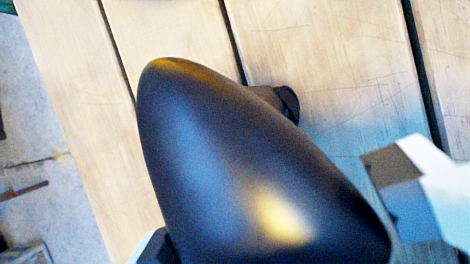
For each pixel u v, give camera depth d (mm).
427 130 172
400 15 164
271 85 202
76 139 294
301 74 192
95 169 293
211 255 62
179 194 67
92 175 297
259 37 197
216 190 61
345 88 183
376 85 176
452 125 165
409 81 169
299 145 62
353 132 187
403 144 57
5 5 281
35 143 1275
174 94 72
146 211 278
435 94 166
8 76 1242
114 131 271
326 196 55
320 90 190
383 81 174
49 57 282
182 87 72
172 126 70
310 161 60
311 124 197
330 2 175
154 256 75
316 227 53
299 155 60
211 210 62
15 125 1302
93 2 247
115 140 273
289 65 194
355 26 173
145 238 88
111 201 295
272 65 198
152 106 75
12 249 1461
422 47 164
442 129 169
